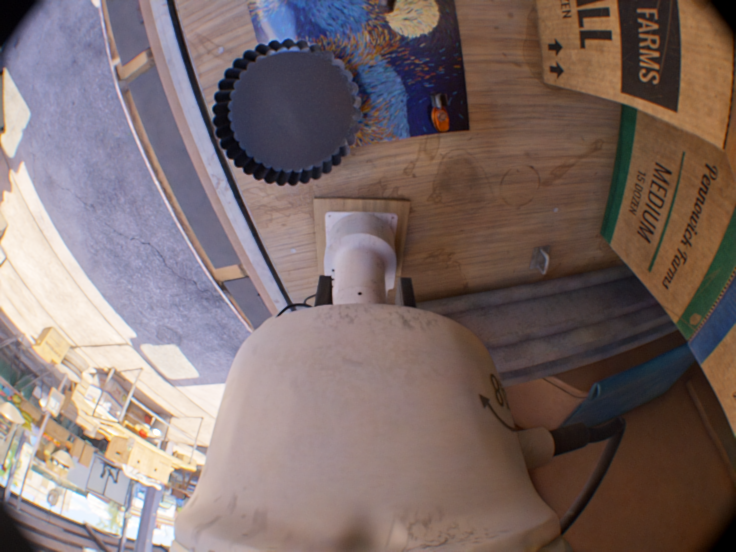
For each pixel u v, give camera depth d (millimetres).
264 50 313
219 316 1476
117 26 271
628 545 347
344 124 408
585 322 502
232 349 1682
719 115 87
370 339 56
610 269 607
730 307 193
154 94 394
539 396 640
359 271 410
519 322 564
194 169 516
